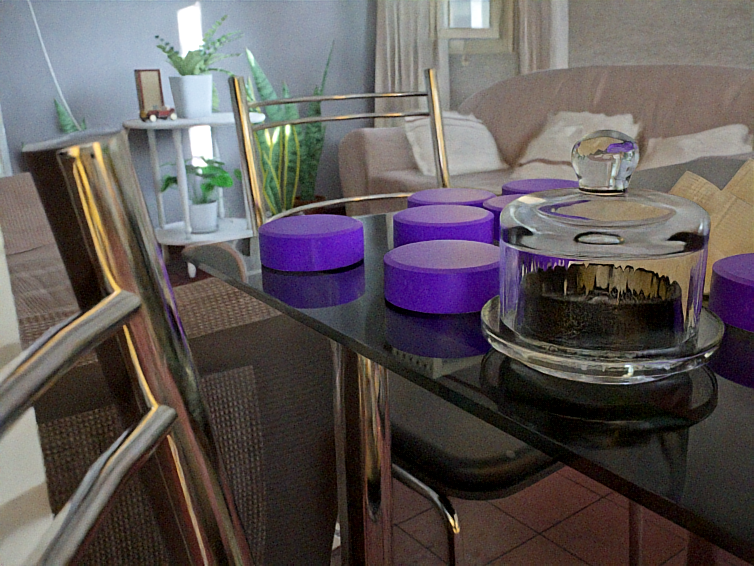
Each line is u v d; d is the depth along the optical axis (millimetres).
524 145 3051
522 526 1471
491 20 3419
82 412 788
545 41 3215
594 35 3081
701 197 638
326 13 3951
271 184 3670
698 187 643
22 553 174
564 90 2925
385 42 4028
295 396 934
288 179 3767
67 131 3167
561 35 3154
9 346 163
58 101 3252
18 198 1908
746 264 420
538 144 2857
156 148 3557
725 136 2343
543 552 1392
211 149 3725
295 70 3913
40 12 3136
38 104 3207
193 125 3026
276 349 917
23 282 1641
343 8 4006
